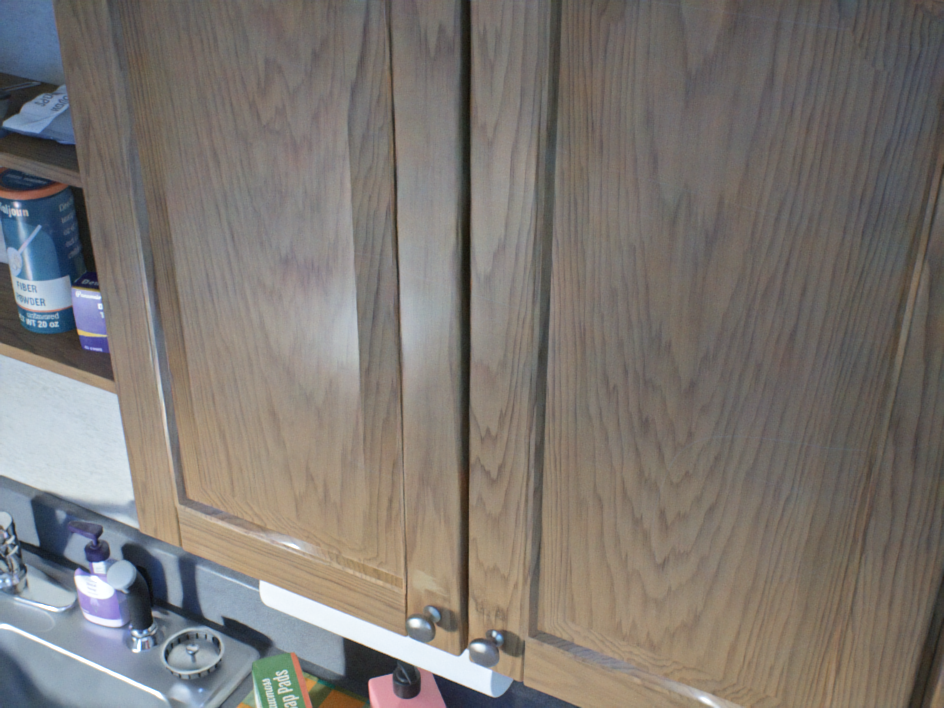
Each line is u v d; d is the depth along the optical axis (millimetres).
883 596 957
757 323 901
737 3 802
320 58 968
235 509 1278
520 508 1087
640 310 941
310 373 1130
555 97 898
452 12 897
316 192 1031
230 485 1254
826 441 920
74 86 1099
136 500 1335
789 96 814
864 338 873
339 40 953
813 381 902
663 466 998
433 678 1648
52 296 1600
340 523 1205
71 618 1907
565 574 1102
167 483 1297
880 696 1003
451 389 1061
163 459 1282
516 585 1133
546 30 871
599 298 953
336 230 1040
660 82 850
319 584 1260
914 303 840
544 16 866
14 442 1970
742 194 861
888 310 859
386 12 922
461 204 974
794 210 849
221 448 1234
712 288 904
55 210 1553
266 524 1269
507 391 1034
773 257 872
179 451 1277
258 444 1206
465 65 922
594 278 946
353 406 1125
